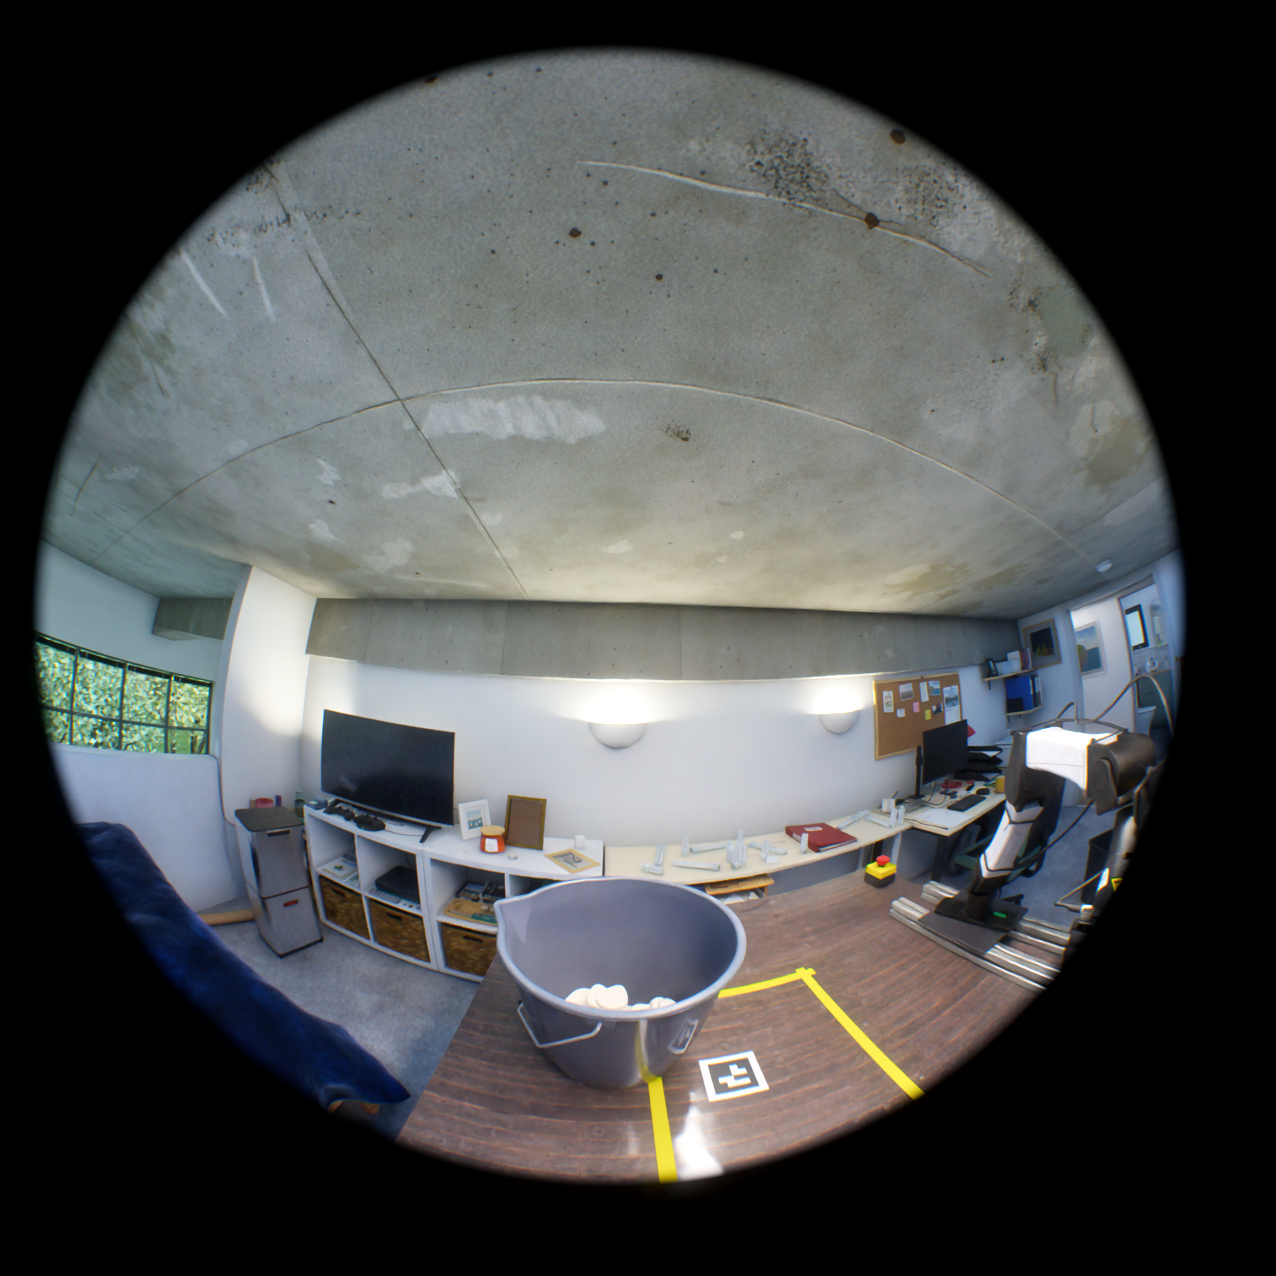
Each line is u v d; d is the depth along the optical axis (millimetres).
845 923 406
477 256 244
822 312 290
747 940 449
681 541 1057
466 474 731
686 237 227
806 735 1551
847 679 1641
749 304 313
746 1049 160
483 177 130
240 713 1012
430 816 1193
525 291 312
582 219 208
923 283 164
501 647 1634
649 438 627
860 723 1560
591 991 289
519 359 435
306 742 1464
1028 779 176
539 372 465
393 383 435
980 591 1195
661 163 125
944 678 1616
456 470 712
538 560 1227
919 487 608
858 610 1680
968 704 1556
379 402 470
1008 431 312
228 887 543
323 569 1255
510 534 1034
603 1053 130
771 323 336
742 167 112
